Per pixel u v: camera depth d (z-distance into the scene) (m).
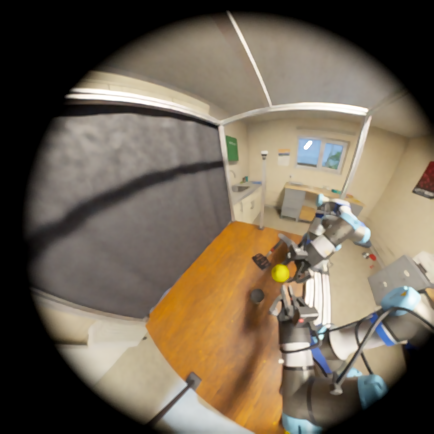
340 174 1.288
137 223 0.268
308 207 1.956
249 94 0.588
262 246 0.706
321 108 0.174
